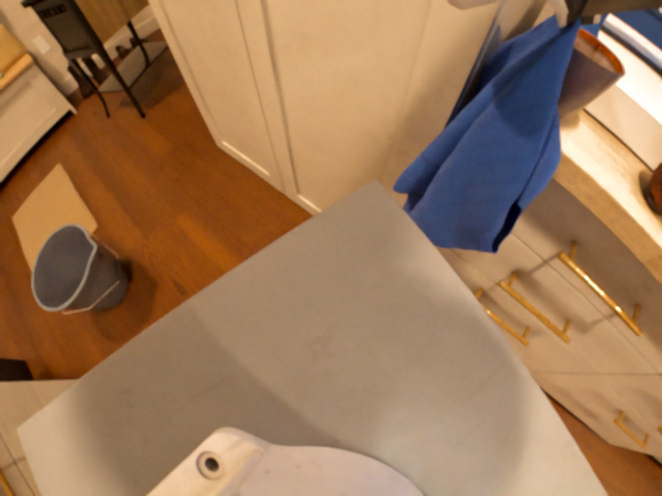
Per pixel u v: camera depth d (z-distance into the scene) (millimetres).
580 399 621
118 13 799
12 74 801
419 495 116
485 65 284
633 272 265
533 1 286
